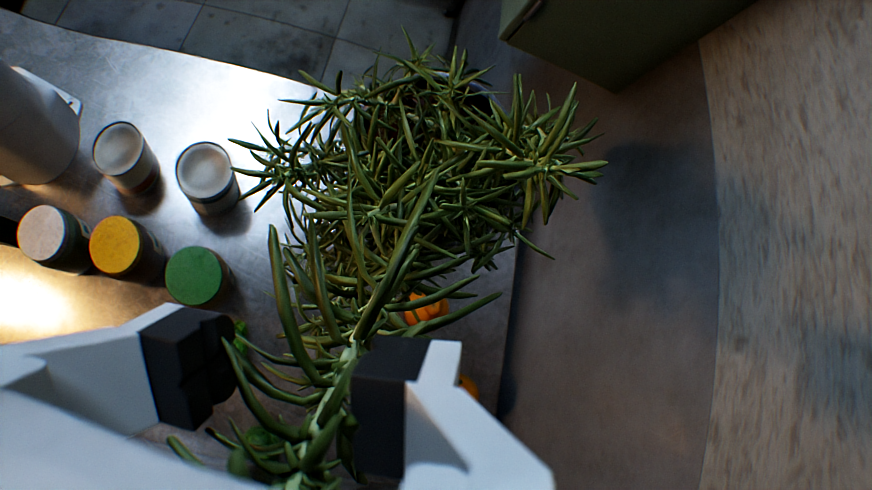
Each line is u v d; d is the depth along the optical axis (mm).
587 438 515
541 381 646
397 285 118
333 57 1636
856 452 226
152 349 62
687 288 429
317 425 81
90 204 536
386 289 99
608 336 532
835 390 248
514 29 534
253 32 1534
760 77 371
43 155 470
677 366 415
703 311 401
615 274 548
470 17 1600
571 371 585
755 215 362
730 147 405
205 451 540
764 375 315
